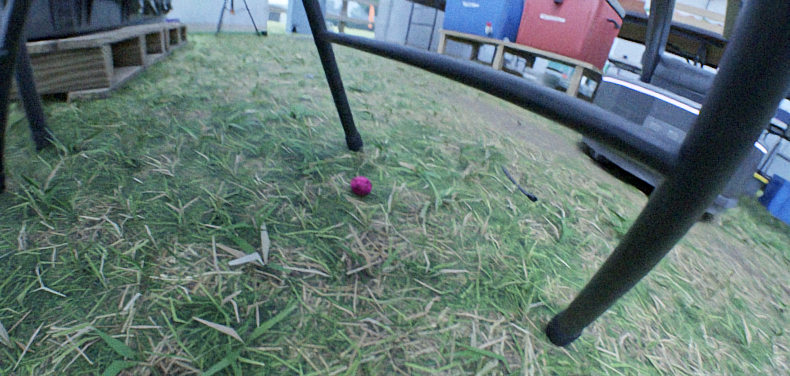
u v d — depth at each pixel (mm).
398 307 200
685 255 342
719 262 342
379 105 700
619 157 582
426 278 231
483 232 298
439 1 2815
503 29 1443
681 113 437
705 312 231
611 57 2901
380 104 658
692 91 502
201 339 141
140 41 646
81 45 364
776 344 181
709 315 226
